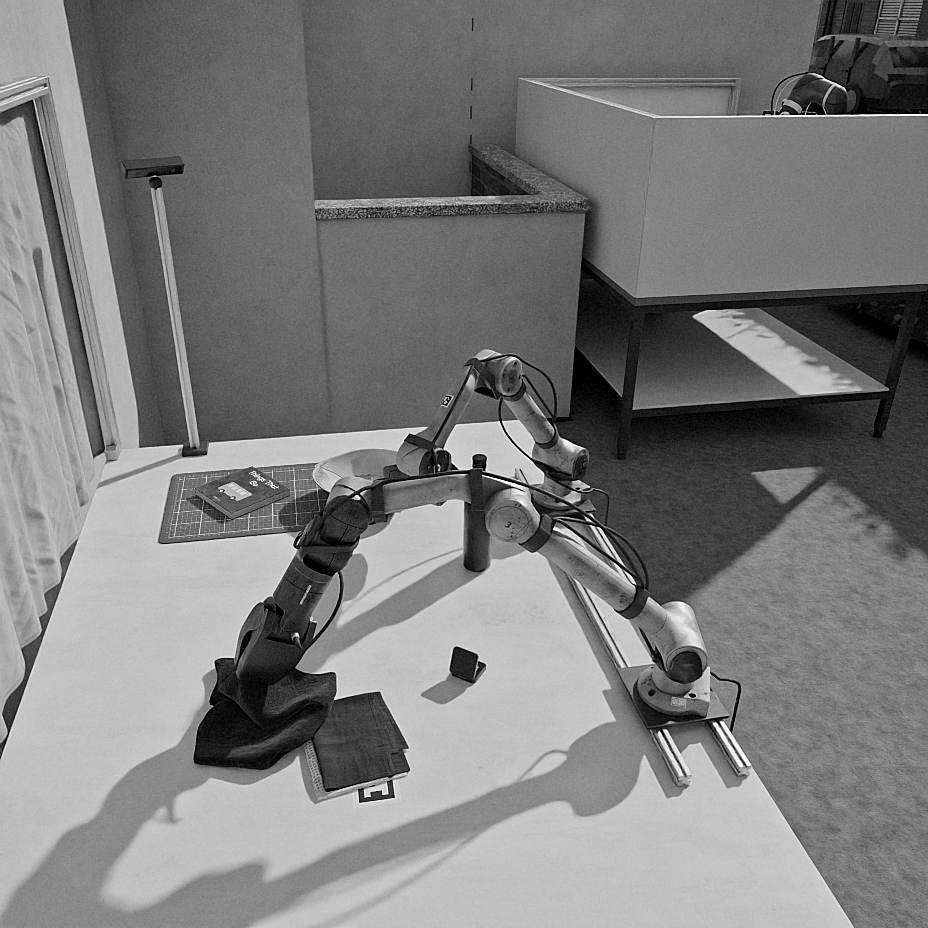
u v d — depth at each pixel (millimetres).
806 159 3208
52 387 1736
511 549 1752
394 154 4935
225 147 3176
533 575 1673
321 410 3744
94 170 2706
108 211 2874
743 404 3684
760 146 3149
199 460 2074
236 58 3049
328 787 1195
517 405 1623
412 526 1824
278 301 3483
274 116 3161
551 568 1694
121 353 2884
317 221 3387
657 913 1050
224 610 1562
